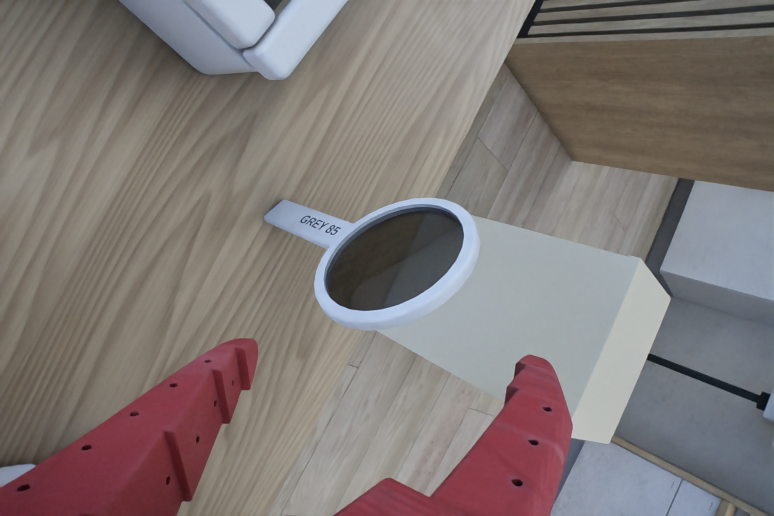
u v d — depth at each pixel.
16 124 0.155
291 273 0.243
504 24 0.299
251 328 0.235
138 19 0.172
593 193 1.978
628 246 2.341
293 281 0.245
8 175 0.157
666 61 1.086
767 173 1.266
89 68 0.165
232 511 0.252
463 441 1.791
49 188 0.166
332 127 0.238
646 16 1.095
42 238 0.168
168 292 0.204
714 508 1.901
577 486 2.270
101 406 0.196
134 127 0.180
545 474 0.070
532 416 0.083
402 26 0.250
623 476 2.165
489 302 1.137
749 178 1.330
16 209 0.161
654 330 1.111
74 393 0.187
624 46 1.114
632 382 1.099
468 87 0.291
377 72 0.247
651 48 1.073
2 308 0.165
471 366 1.104
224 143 0.205
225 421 0.102
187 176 0.198
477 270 1.193
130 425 0.079
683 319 2.645
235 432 0.242
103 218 0.181
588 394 0.937
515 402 0.087
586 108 1.444
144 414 0.082
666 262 2.423
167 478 0.079
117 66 0.171
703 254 2.321
